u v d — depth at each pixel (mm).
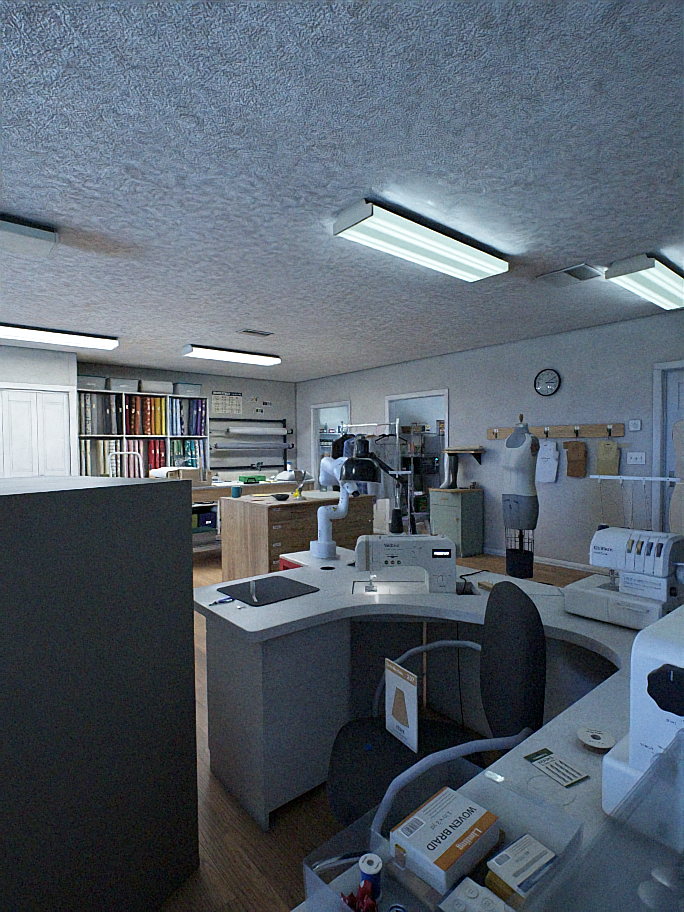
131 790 1324
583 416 5156
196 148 2007
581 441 5179
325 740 1850
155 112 1787
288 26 1426
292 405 9153
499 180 2269
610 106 1773
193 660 1525
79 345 5312
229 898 1433
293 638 1747
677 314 4479
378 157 2082
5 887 1041
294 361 6976
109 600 1263
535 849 654
